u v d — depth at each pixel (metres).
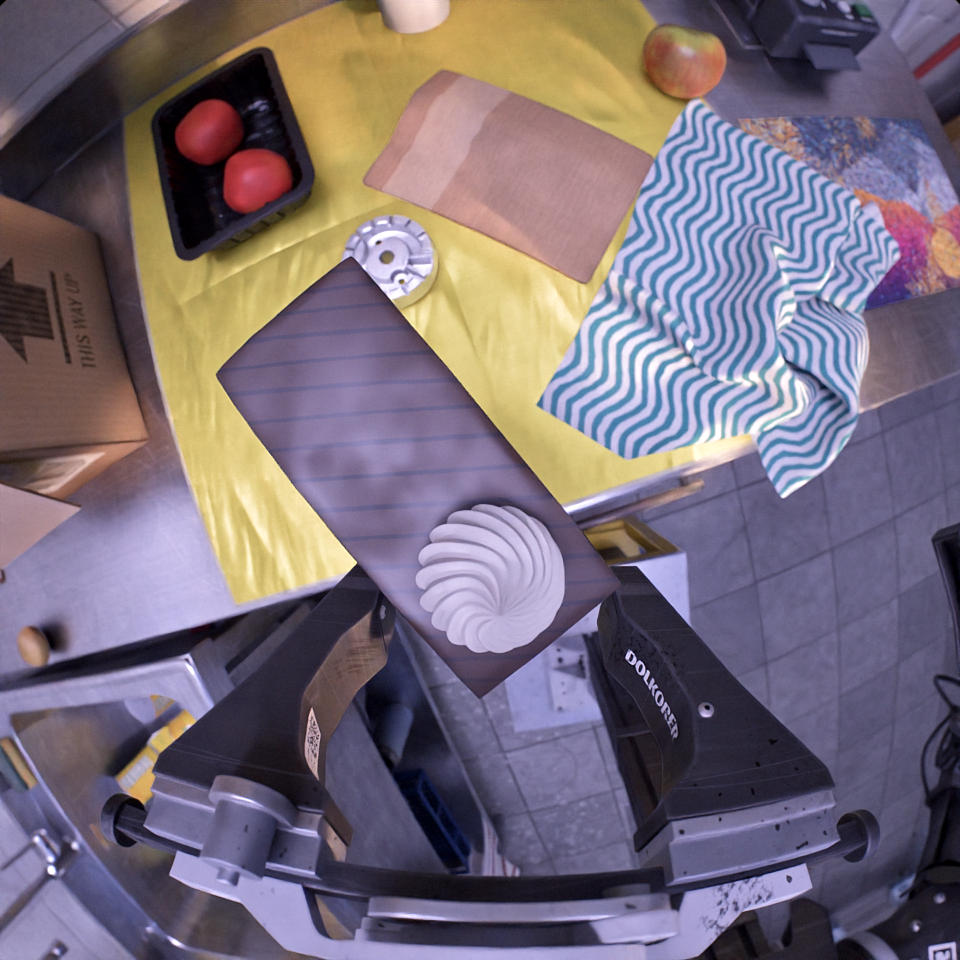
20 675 0.588
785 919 1.519
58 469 0.308
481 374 0.364
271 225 0.354
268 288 0.361
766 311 0.285
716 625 1.310
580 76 0.322
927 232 0.317
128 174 0.348
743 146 0.321
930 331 0.334
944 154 0.298
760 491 1.251
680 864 0.068
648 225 0.336
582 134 0.322
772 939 1.548
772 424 0.339
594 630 0.822
